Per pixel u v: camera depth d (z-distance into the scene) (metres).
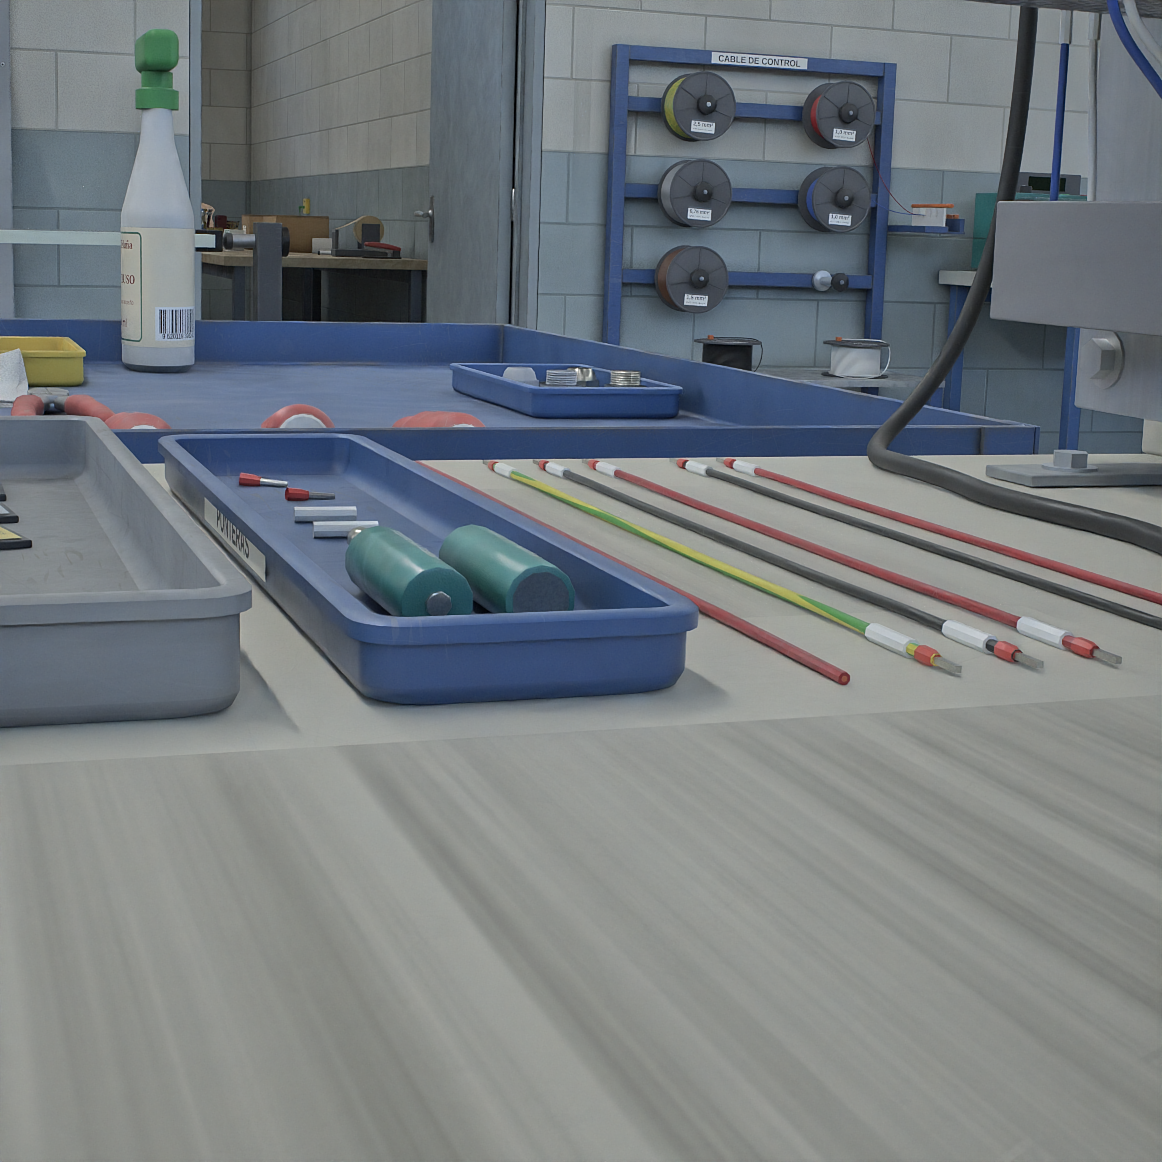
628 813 0.267
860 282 5.612
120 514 0.467
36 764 0.281
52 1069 0.180
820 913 0.229
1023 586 0.454
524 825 0.260
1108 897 0.238
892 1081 0.184
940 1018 0.199
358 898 0.230
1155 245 0.588
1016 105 0.711
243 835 0.252
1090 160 0.644
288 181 9.396
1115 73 0.690
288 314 9.495
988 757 0.302
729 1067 0.186
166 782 0.274
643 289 5.448
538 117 5.251
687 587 0.439
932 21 5.594
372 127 7.661
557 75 5.247
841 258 5.637
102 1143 0.166
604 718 0.318
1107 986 0.209
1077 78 5.791
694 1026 0.195
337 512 0.490
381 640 0.314
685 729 0.313
